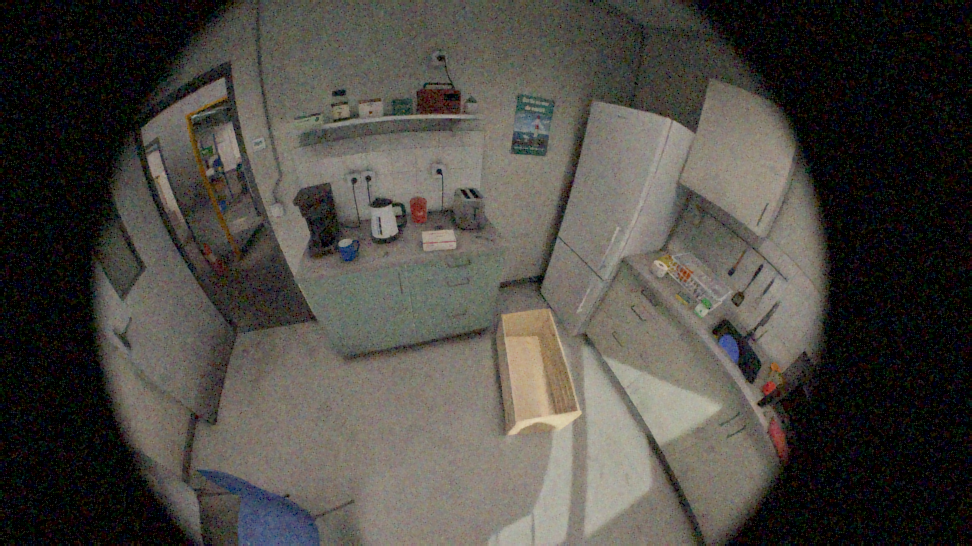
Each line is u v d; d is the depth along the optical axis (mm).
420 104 999
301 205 991
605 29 924
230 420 1180
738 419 614
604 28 918
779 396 461
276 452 1118
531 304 2261
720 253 1042
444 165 1385
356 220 1504
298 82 837
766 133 402
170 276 967
